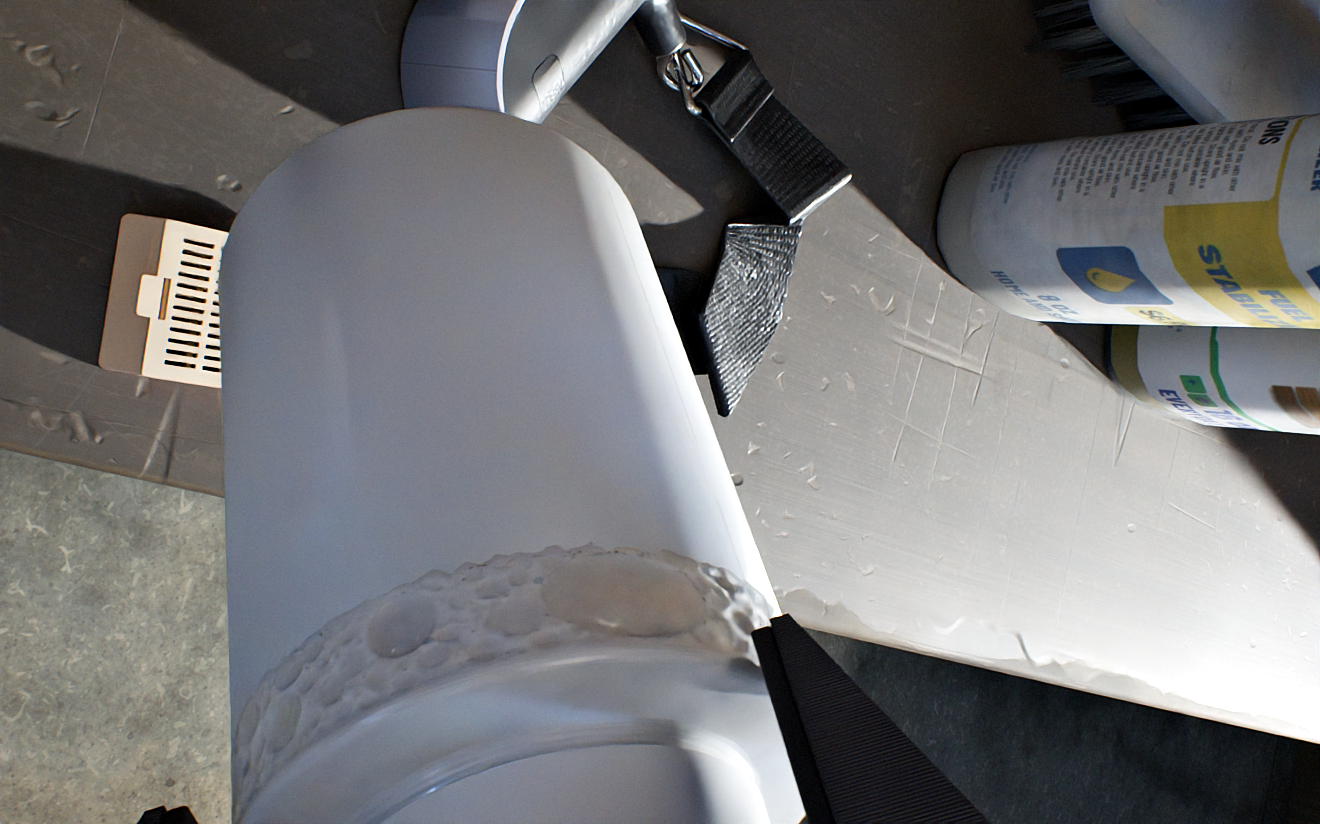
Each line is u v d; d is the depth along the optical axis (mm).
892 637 386
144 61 241
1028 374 417
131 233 240
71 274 236
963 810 96
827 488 364
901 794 99
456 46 259
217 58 249
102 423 242
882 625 382
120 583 1132
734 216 334
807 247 351
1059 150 357
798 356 352
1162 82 399
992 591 414
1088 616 448
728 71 317
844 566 370
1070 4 392
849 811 99
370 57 269
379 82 270
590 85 303
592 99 304
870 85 361
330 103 264
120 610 1134
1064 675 442
